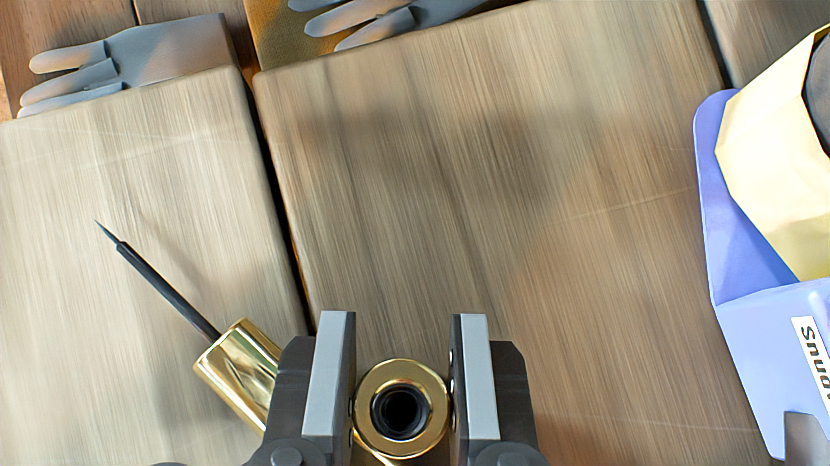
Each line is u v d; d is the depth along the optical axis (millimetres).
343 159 228
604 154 228
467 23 234
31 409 219
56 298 223
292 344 168
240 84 232
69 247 225
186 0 844
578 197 227
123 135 229
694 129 228
